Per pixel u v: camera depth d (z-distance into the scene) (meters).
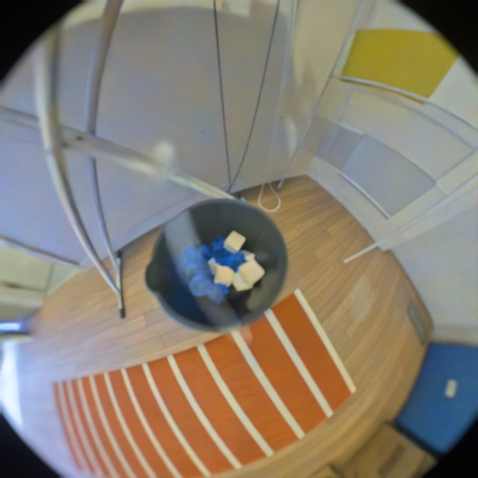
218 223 0.372
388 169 0.187
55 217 0.169
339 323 0.340
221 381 0.260
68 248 0.272
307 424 0.154
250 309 0.207
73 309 0.300
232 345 0.325
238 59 0.133
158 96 0.155
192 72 0.136
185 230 0.320
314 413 0.175
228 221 0.365
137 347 0.290
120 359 0.250
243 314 0.199
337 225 0.571
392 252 0.483
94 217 0.298
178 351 0.306
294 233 0.538
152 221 0.521
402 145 0.193
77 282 0.379
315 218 0.588
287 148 0.538
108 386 0.173
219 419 0.183
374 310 0.341
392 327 0.283
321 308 0.377
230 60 0.132
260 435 0.148
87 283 0.386
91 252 0.164
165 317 0.362
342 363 0.261
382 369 0.203
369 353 0.255
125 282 0.413
